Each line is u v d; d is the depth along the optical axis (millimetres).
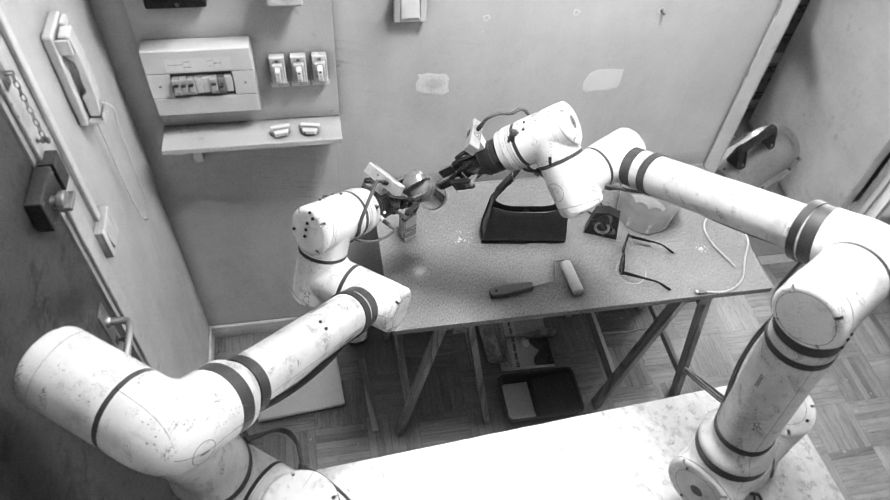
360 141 2053
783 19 1966
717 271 2072
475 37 1844
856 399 2702
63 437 1209
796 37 3247
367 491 1702
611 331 2820
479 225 2120
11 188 1105
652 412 1888
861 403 2692
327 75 1805
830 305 1057
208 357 2544
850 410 2670
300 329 1170
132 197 1776
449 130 2081
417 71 1896
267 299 2562
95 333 1415
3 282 1048
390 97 1947
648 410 1890
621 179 1531
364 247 2431
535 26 1851
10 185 1102
